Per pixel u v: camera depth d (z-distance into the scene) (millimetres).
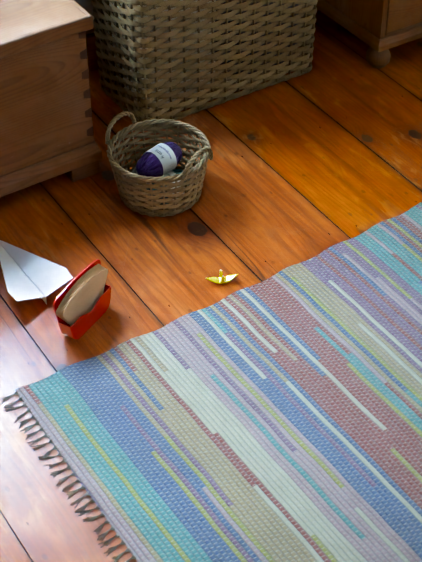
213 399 2686
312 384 2719
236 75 3502
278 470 2539
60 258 3043
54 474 2534
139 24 3207
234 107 3533
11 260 3018
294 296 2931
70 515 2458
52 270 2952
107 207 3192
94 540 2413
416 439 2598
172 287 2963
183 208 3166
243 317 2878
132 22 3208
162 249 3067
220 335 2834
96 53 3648
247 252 3058
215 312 2893
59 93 3070
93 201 3211
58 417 2648
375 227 3126
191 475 2529
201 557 2377
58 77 3037
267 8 3401
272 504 2473
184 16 3256
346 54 3750
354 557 2374
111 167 3321
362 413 2654
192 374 2742
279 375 2740
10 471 2542
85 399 2687
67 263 3029
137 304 2919
